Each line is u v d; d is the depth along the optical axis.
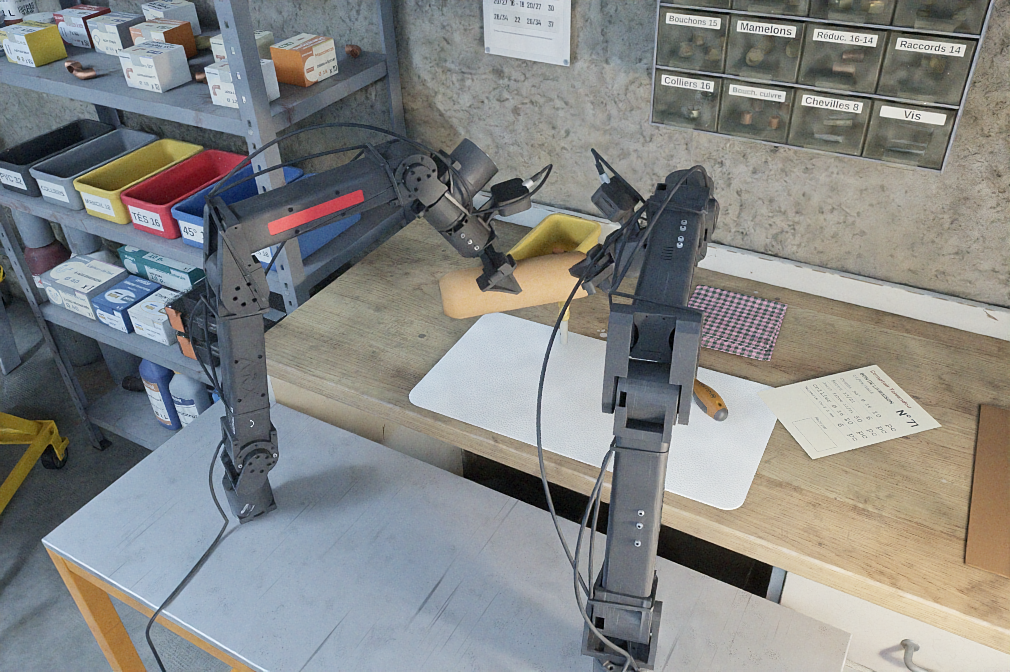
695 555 1.941
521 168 1.664
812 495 1.089
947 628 0.958
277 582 1.093
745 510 1.073
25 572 2.101
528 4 1.456
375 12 1.645
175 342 2.023
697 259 1.020
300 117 1.466
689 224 0.903
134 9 1.977
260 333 1.042
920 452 1.145
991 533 1.024
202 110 1.442
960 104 1.064
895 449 1.151
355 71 1.580
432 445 2.058
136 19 1.703
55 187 1.844
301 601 1.068
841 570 0.994
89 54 1.730
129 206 1.739
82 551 1.148
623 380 0.806
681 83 1.232
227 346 1.030
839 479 1.110
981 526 1.033
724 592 1.055
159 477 1.258
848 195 1.363
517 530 1.149
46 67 1.670
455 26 1.567
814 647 0.988
